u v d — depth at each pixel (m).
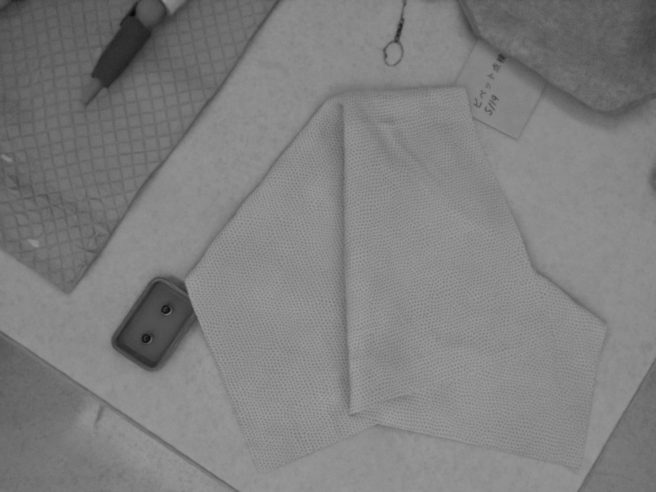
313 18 0.418
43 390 1.154
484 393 0.389
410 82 0.414
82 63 0.409
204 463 0.383
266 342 0.391
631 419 1.165
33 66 0.408
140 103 0.404
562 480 0.385
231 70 0.413
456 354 0.389
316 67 0.414
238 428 0.385
